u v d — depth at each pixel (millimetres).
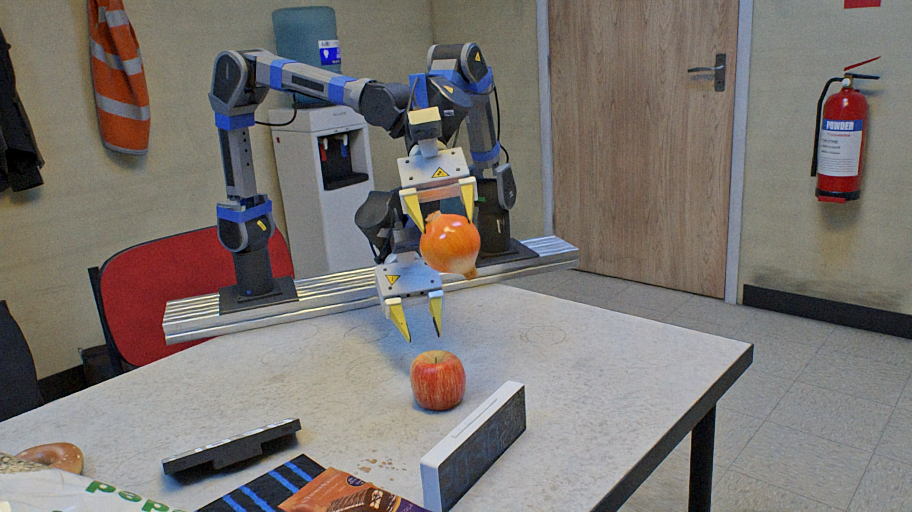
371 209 1033
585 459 777
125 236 2649
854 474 1833
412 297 1010
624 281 3334
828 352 2502
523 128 3502
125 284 1423
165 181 2737
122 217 2630
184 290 1514
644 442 801
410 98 914
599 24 3061
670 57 2884
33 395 1252
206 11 2757
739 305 2965
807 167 2637
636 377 949
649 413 860
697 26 2773
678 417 846
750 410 2168
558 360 1014
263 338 1160
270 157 3087
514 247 1390
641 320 1131
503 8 3381
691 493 1094
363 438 848
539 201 3562
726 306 2964
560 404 894
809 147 2613
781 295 2839
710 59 2775
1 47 2121
